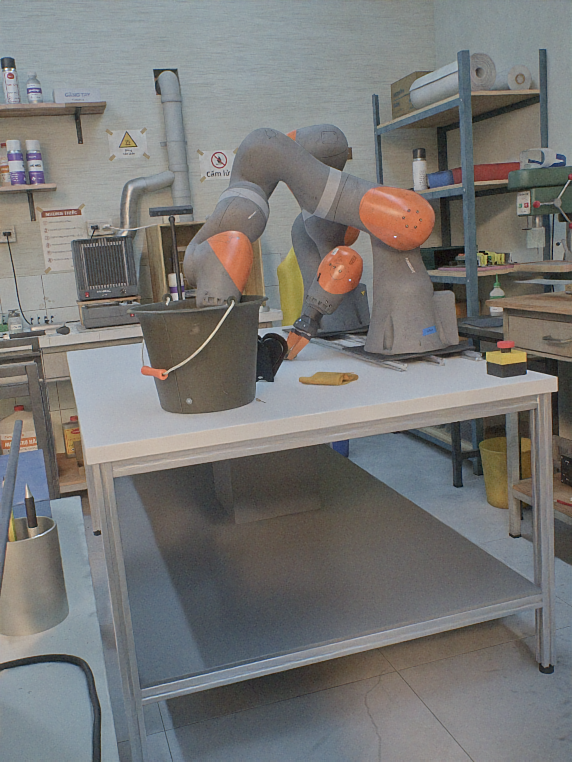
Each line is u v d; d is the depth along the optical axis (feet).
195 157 12.411
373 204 6.656
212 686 5.379
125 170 12.124
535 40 10.739
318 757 5.472
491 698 5.979
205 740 5.765
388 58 13.108
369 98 13.116
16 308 11.952
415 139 13.473
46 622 2.520
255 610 6.132
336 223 7.510
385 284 6.964
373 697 6.120
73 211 11.984
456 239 13.497
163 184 12.013
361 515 7.986
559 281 8.053
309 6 12.583
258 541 7.529
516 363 5.912
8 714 2.073
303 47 12.655
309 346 8.454
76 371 8.073
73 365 8.531
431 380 6.042
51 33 11.517
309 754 5.512
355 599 6.174
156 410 5.793
